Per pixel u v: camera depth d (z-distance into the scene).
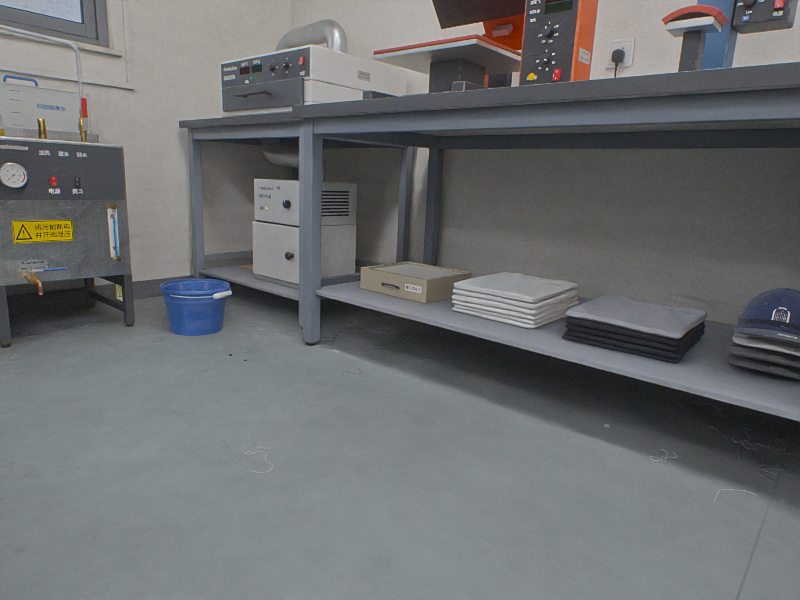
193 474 1.048
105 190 1.850
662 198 1.728
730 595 0.795
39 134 1.784
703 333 1.426
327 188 2.199
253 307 2.369
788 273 1.535
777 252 1.546
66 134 1.911
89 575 0.778
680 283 1.727
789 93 0.903
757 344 1.138
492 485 1.056
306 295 1.834
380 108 1.462
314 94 1.909
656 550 0.887
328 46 2.294
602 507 1.000
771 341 1.163
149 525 0.893
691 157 1.658
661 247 1.750
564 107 1.160
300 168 1.933
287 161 2.418
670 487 1.078
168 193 2.462
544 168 1.979
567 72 1.373
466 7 1.747
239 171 2.716
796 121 1.302
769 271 1.565
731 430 1.350
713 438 1.301
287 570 0.805
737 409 1.483
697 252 1.683
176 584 0.769
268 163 2.836
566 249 1.966
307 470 1.081
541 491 1.043
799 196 1.495
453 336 2.062
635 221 1.793
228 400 1.395
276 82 1.991
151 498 0.966
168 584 0.768
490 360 1.801
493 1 1.681
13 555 0.811
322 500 0.983
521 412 1.401
